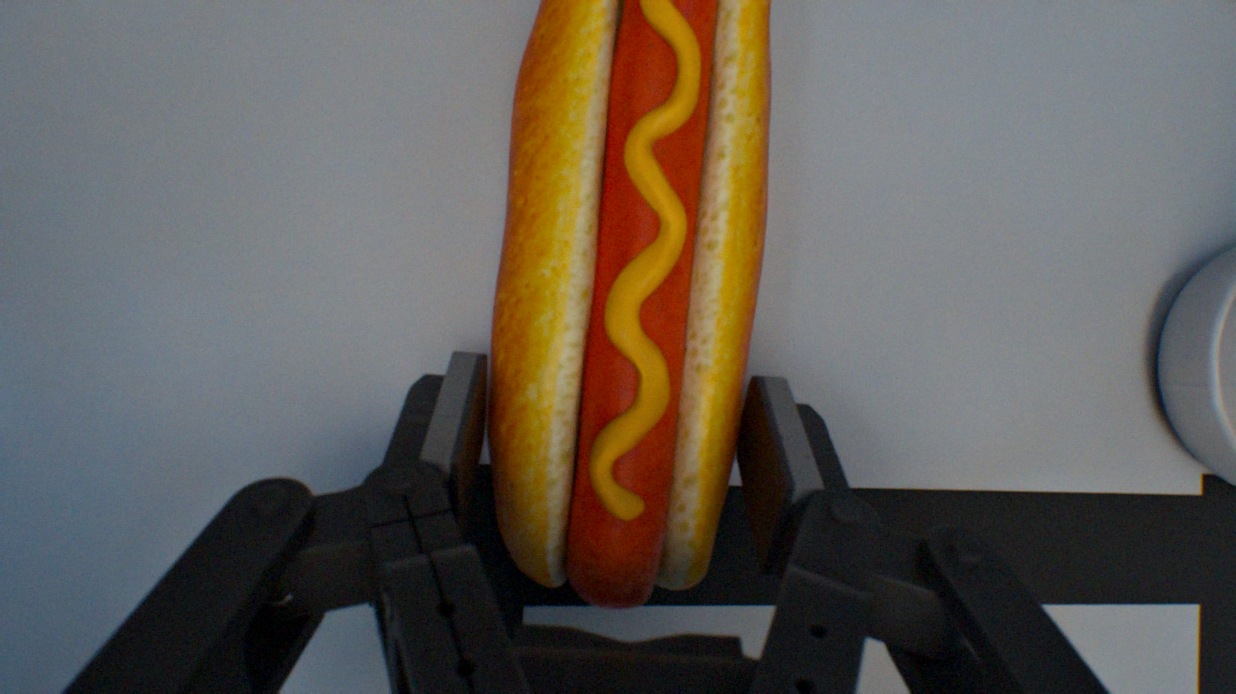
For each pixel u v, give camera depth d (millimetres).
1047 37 221
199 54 188
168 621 101
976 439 215
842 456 209
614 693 100
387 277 193
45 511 181
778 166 208
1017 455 217
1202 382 201
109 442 183
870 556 124
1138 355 223
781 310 208
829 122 211
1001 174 218
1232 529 226
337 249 192
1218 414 199
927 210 214
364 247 193
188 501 185
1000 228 218
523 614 196
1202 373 201
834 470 149
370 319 192
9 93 182
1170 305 225
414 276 194
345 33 193
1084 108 222
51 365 182
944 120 216
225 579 107
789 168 209
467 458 145
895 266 213
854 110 212
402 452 140
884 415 211
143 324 185
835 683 97
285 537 114
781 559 142
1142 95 225
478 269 196
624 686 101
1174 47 227
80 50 184
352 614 190
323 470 190
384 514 120
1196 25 228
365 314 192
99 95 184
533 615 197
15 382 181
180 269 186
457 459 134
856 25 213
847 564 122
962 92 217
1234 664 225
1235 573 226
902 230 213
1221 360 198
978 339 216
